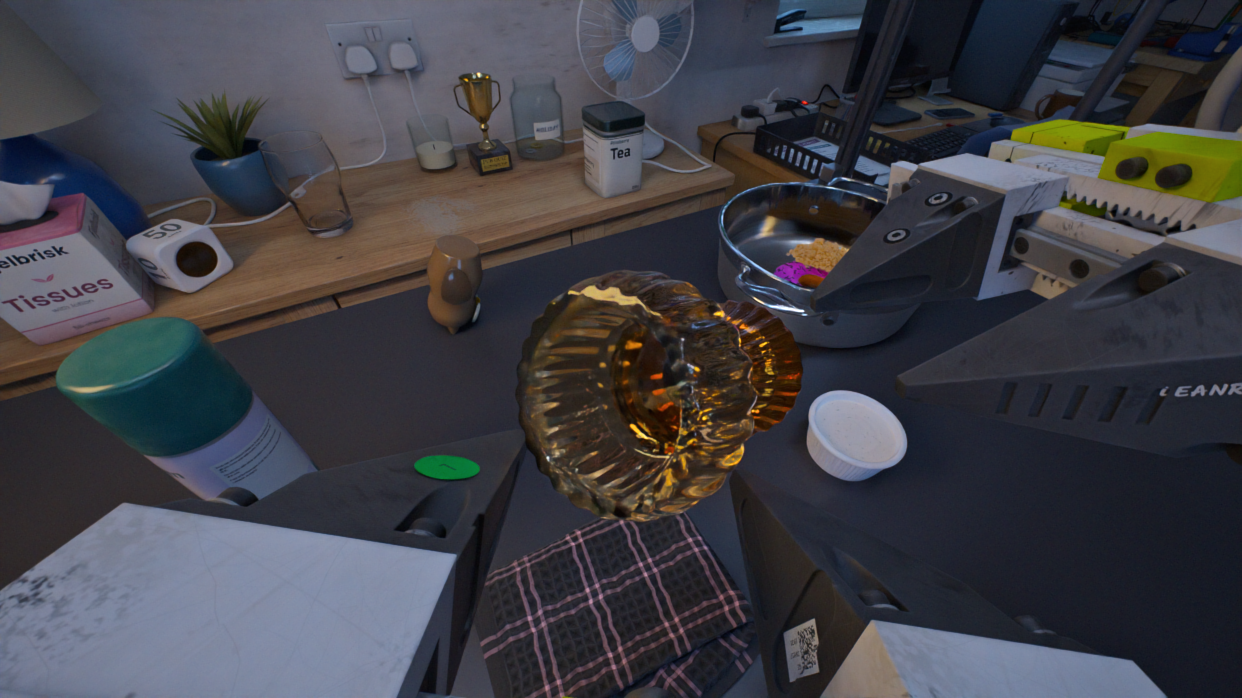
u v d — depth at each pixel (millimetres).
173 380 221
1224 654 321
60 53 664
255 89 798
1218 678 310
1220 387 87
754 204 646
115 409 212
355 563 56
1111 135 154
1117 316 99
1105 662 67
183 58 731
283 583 52
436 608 55
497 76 987
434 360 501
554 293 594
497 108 1027
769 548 99
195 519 57
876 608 71
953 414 469
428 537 65
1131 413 96
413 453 94
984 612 76
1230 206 108
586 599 313
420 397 464
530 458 417
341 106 876
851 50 1496
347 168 923
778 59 1361
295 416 442
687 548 333
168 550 53
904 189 175
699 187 932
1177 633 329
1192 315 91
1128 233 126
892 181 216
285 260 691
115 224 656
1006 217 146
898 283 156
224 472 261
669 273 634
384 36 840
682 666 292
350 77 850
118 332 232
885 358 525
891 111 1463
